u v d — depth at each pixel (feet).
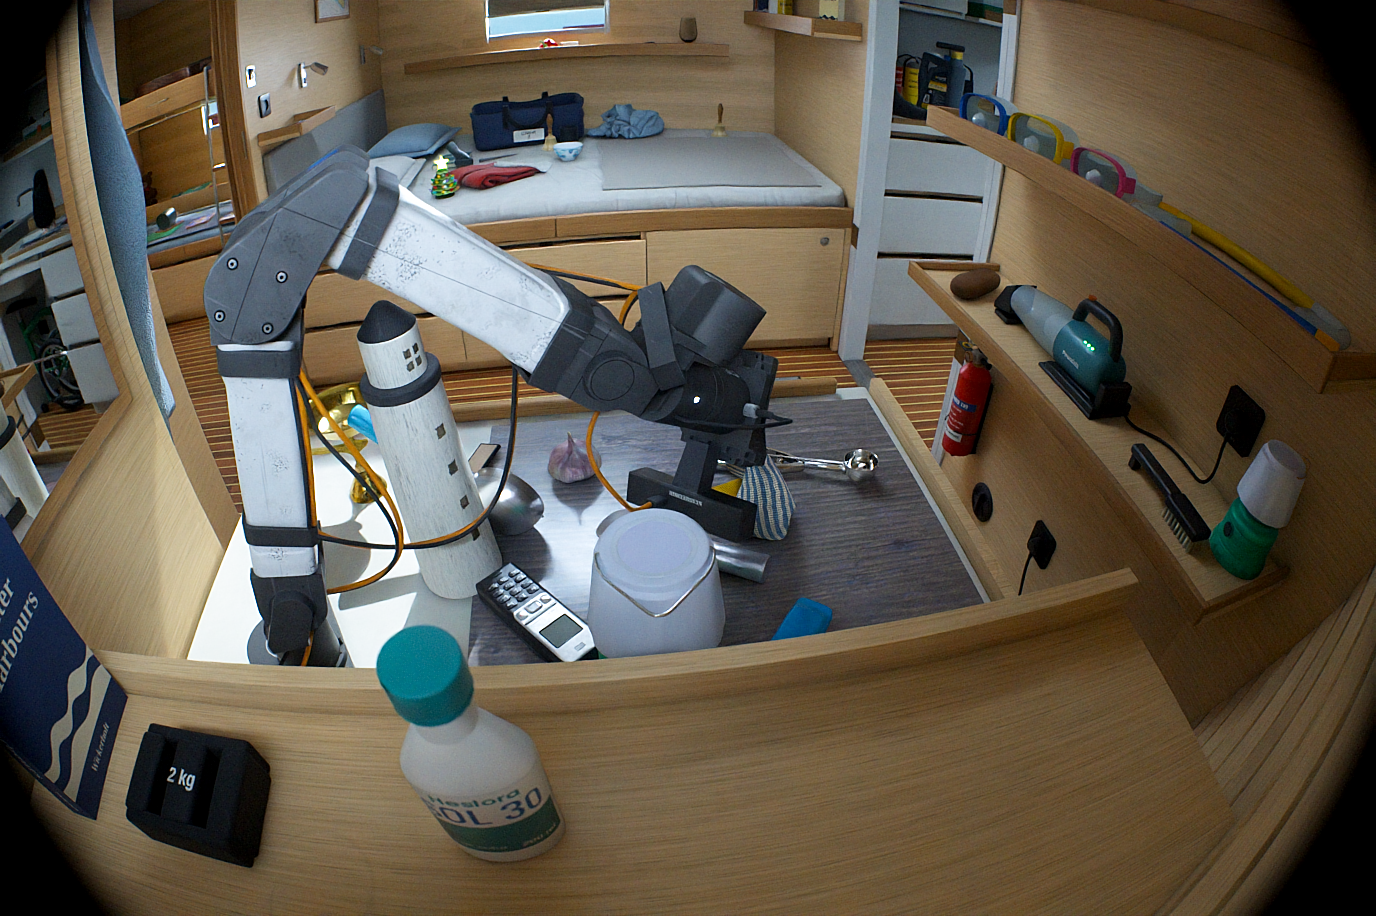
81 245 1.270
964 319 3.973
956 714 1.229
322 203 1.062
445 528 1.921
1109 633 1.354
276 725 1.150
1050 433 4.312
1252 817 0.786
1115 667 1.273
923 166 7.354
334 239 1.110
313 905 0.847
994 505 5.145
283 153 6.436
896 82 8.090
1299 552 2.087
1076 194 2.686
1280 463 1.958
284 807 1.001
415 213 1.225
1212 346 2.674
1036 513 4.536
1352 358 1.379
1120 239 3.307
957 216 7.787
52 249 1.126
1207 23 1.750
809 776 1.140
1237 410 2.468
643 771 1.154
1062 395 3.359
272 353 1.183
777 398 3.037
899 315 8.538
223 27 4.781
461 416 2.853
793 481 2.574
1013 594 2.019
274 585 1.488
